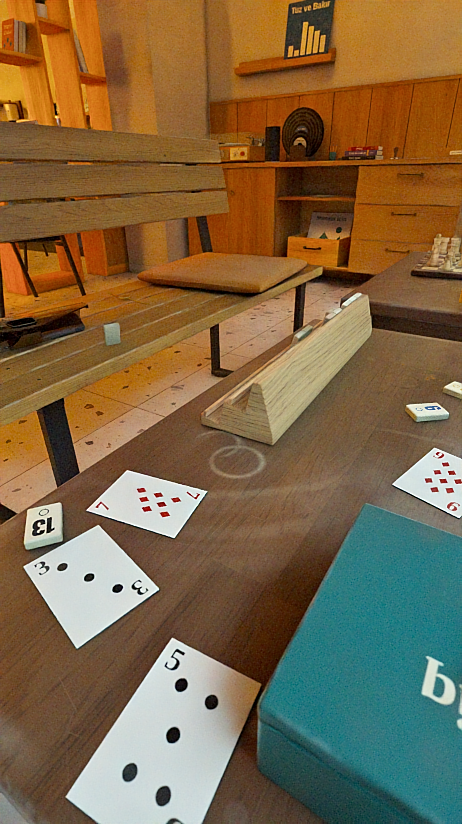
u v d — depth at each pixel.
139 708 0.232
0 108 4.460
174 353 1.949
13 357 0.752
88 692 0.241
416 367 0.635
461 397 0.542
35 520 0.349
